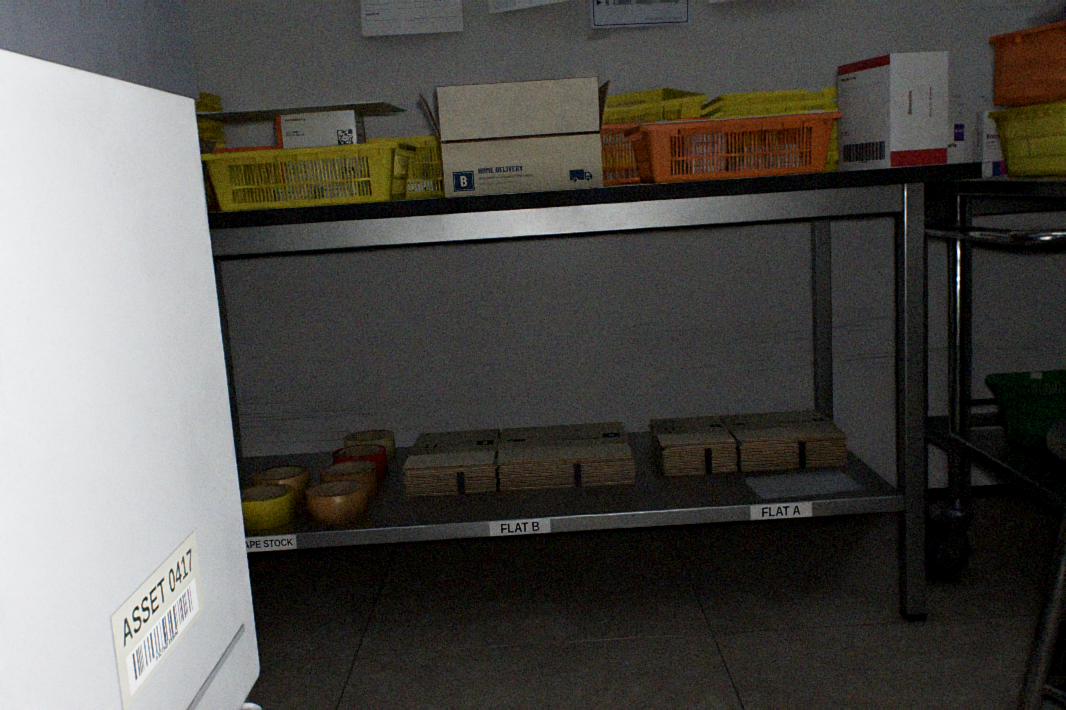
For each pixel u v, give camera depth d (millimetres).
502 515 1719
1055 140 1548
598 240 2247
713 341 2285
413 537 1700
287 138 1683
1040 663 1170
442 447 1981
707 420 2034
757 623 1756
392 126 2206
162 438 324
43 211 255
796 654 1636
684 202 1615
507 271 2258
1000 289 2267
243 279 2260
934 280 2264
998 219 2242
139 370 309
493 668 1655
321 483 1808
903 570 1725
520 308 2272
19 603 232
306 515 1790
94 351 279
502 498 1812
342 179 1599
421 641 1772
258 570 2165
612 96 2178
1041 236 1374
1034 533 2090
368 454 1988
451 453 1933
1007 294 2269
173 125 353
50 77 264
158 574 313
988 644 1631
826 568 1976
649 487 1820
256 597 2018
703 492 1772
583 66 2187
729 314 2275
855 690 1514
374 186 1601
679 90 2031
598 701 1529
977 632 1674
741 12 2169
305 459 2175
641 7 2158
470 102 1581
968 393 1963
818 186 1578
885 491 1715
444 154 1604
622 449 1881
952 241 1805
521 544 2215
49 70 264
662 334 2282
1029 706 1184
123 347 299
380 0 2152
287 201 1612
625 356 2290
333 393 2302
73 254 270
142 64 326
